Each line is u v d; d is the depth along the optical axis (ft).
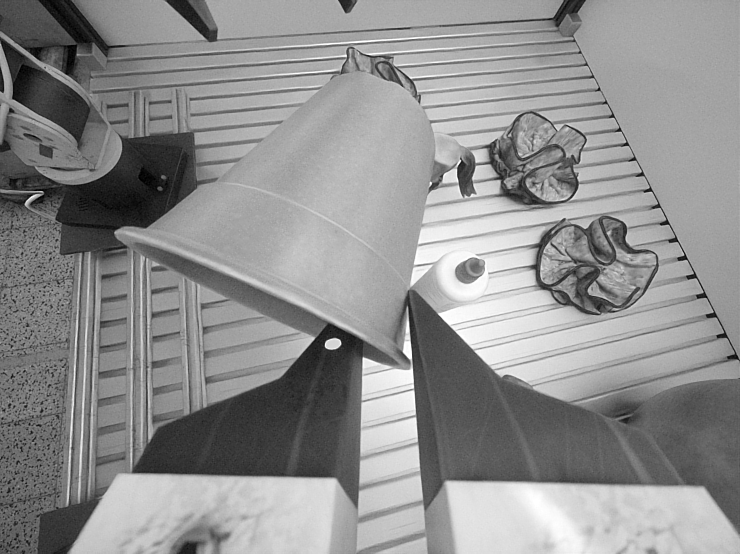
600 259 1.348
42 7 3.986
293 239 0.221
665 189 1.572
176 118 1.428
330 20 1.696
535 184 1.523
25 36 4.249
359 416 0.243
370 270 0.253
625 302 1.243
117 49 1.592
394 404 1.214
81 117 0.904
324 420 0.164
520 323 1.357
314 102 0.341
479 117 1.707
